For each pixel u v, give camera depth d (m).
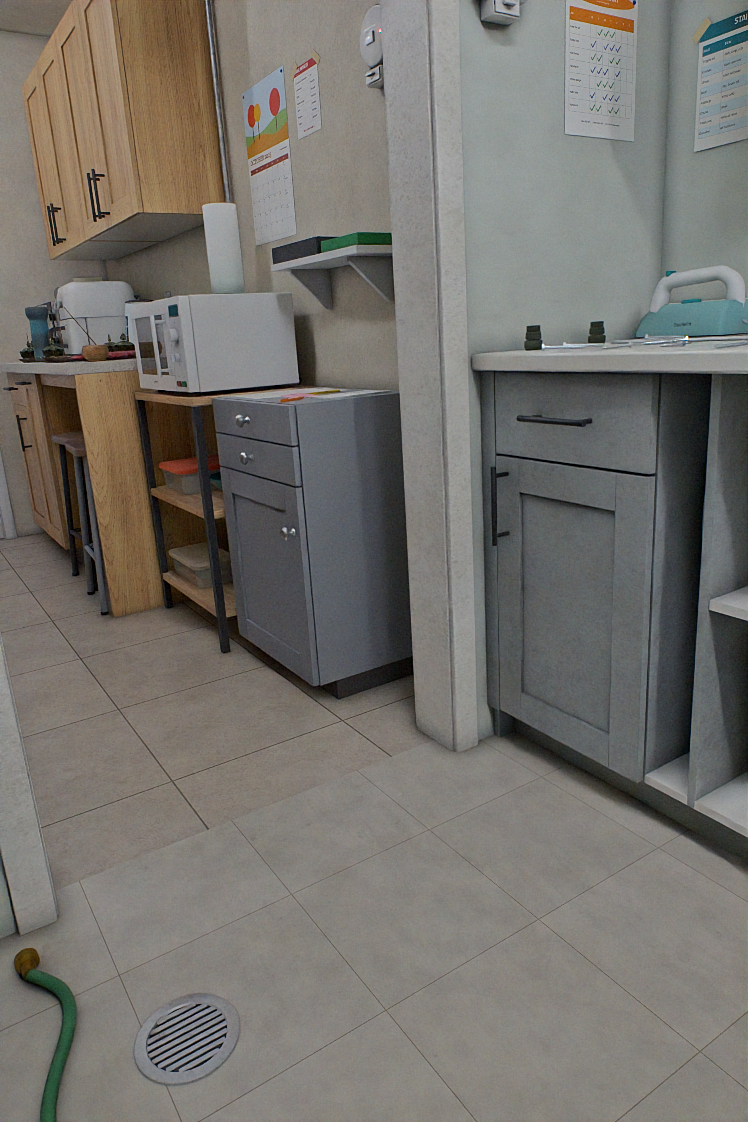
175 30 2.575
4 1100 1.035
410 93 1.482
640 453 1.331
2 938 1.323
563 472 1.491
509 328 1.657
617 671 1.476
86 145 2.989
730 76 1.638
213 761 1.840
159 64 2.569
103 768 1.839
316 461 1.927
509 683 1.761
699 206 1.759
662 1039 1.065
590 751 1.583
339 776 1.746
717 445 1.228
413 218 1.549
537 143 1.598
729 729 1.421
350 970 1.212
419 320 1.599
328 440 1.933
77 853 1.534
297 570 2.000
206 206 2.439
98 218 2.871
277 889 1.400
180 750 1.899
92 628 2.765
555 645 1.619
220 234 2.452
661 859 1.417
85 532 3.069
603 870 1.398
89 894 1.417
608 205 1.739
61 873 1.478
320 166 2.216
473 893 1.361
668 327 1.692
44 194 3.701
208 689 2.223
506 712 1.792
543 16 1.543
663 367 1.230
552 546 1.568
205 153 2.706
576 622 1.554
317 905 1.355
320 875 1.430
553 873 1.398
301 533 1.948
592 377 1.385
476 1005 1.136
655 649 1.432
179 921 1.337
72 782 1.787
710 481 1.251
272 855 1.493
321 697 2.132
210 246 2.473
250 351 2.340
